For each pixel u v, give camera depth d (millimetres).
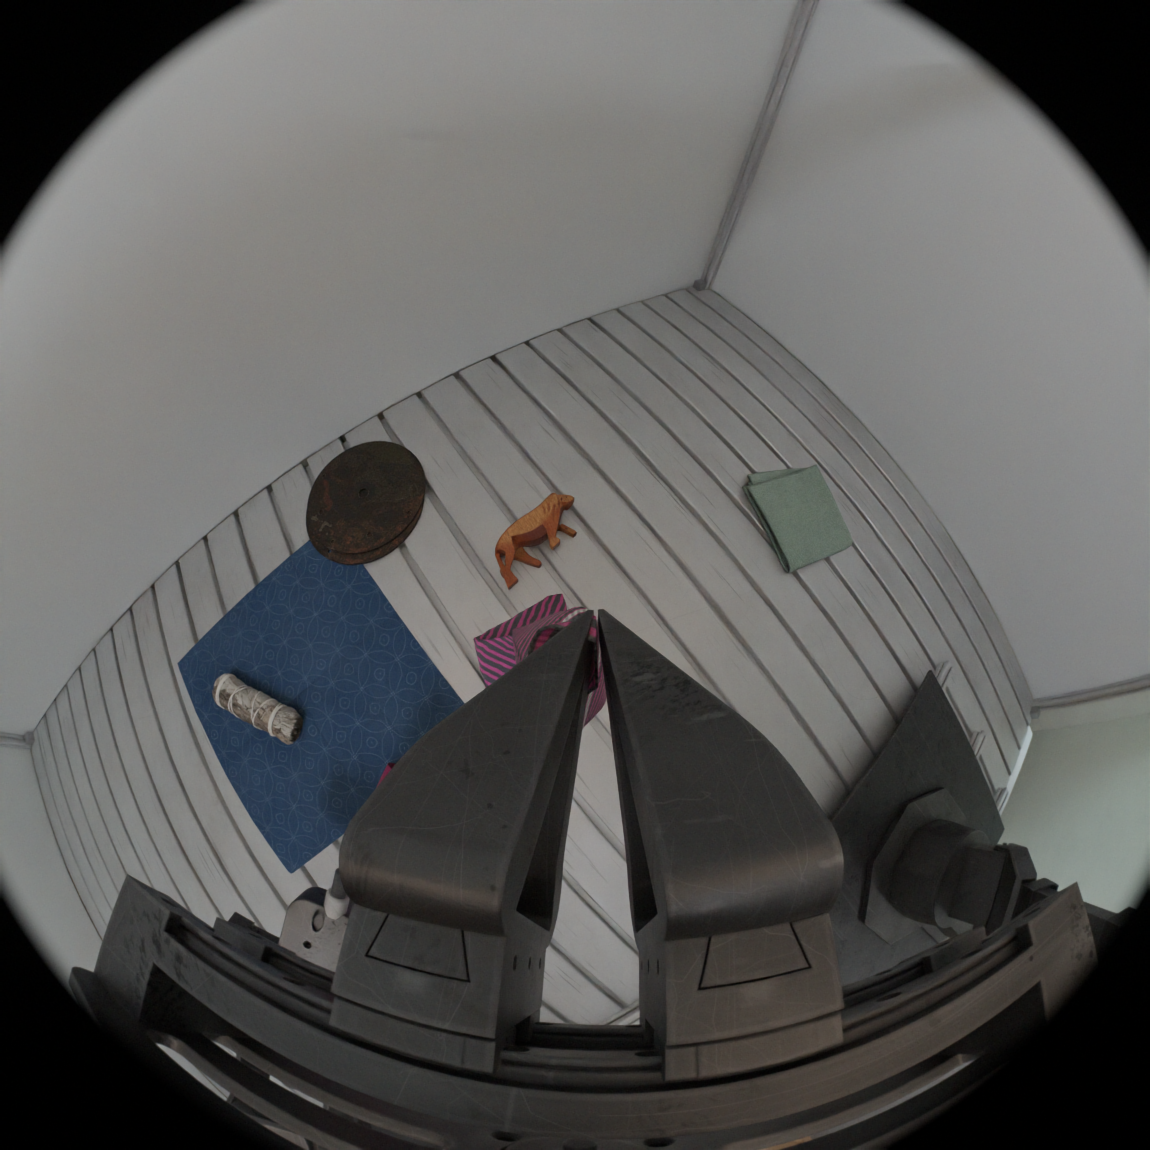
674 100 249
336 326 321
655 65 196
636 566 423
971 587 467
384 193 230
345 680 354
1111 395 149
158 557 341
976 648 432
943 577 465
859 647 414
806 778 359
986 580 456
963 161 147
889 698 395
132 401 202
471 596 397
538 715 58
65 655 262
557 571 416
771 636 410
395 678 362
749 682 391
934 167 185
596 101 228
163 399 230
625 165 325
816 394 555
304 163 161
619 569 433
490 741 51
